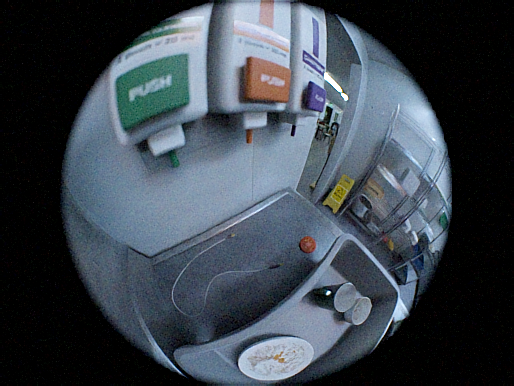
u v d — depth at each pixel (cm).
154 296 12.8
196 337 8.8
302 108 15.8
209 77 8.7
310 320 14.3
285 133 30.4
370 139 84.8
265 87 8.6
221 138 19.8
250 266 27.7
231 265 27.6
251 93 8.5
